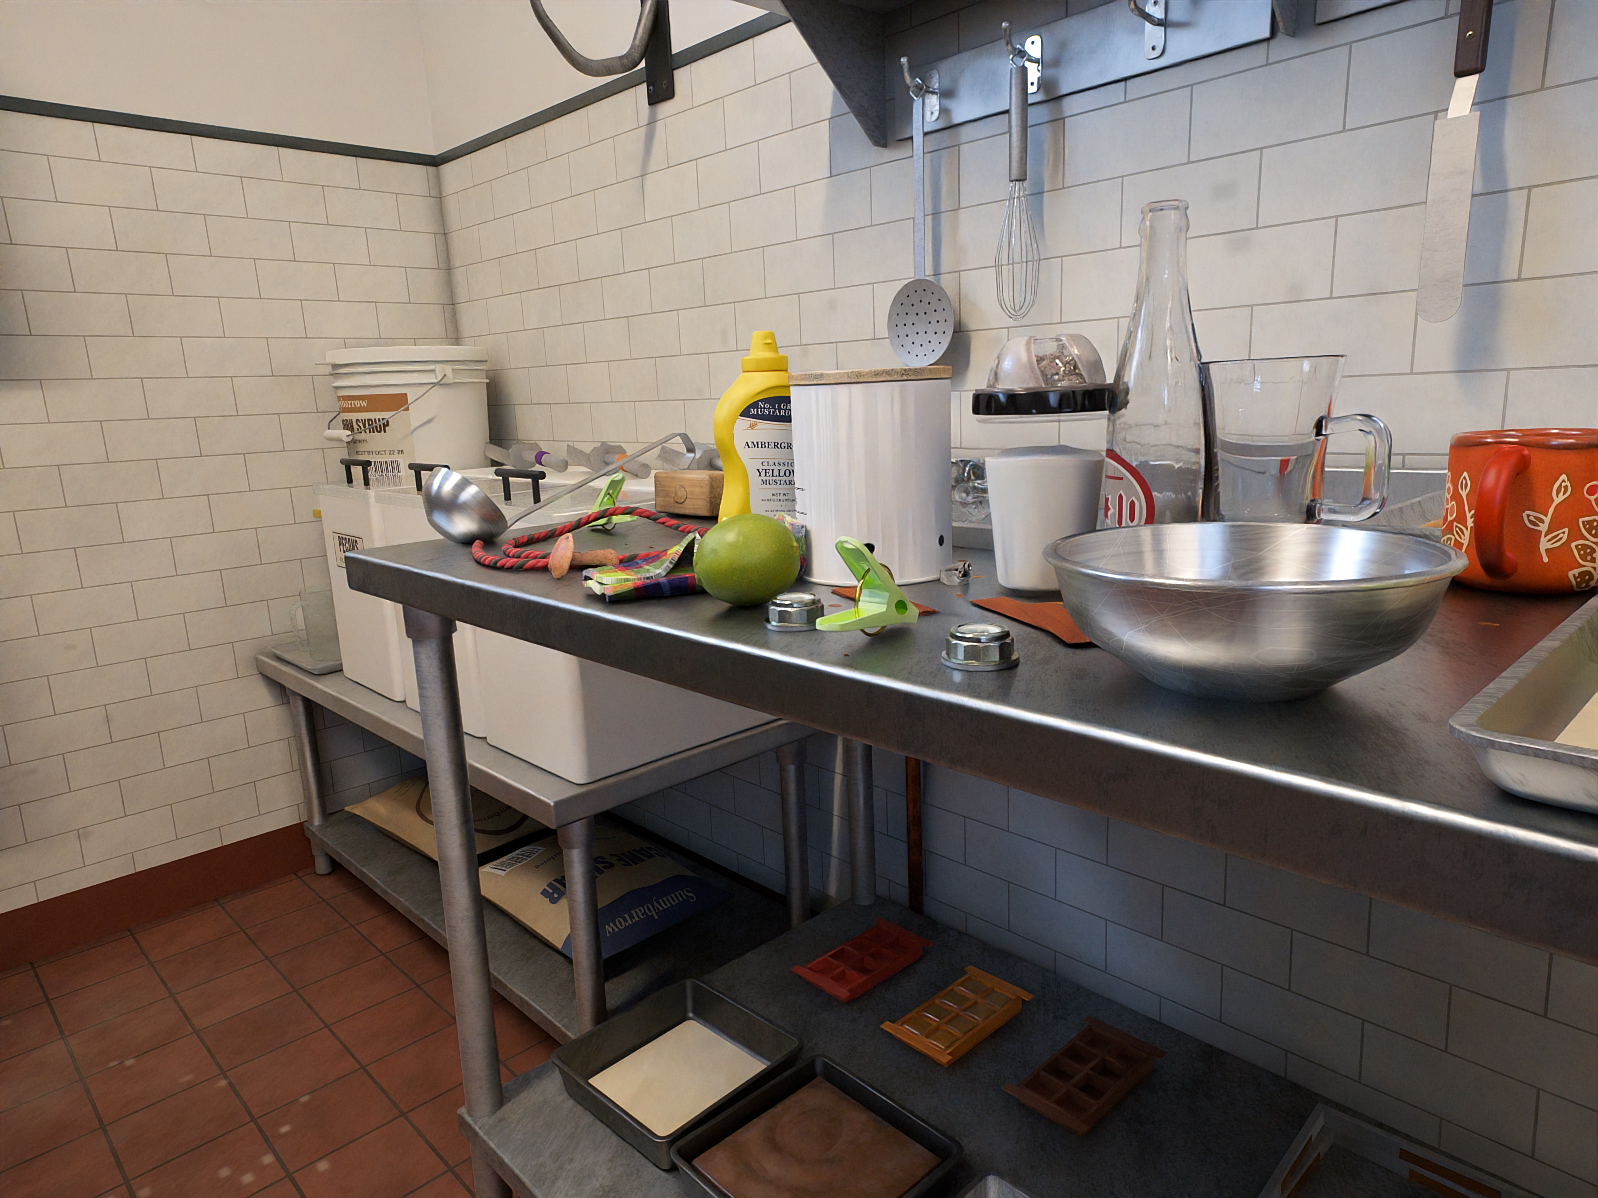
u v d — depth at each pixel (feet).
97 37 6.136
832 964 4.566
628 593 2.368
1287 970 3.866
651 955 5.402
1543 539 2.014
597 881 5.555
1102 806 1.419
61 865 6.492
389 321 7.437
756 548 2.172
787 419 2.858
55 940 6.523
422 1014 5.668
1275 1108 3.668
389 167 7.318
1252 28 3.383
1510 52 2.939
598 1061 3.989
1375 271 3.259
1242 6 3.395
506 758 4.815
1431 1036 3.541
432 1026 5.557
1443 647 1.727
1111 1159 3.458
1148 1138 3.545
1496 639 1.763
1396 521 2.761
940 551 2.491
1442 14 3.036
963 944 4.770
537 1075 3.998
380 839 6.992
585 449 6.764
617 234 6.100
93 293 6.250
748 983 4.534
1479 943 3.382
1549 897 1.057
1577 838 1.043
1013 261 3.963
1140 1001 4.359
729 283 5.457
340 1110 4.949
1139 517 2.038
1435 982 3.500
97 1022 5.776
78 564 6.355
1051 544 1.668
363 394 6.585
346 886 7.201
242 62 6.641
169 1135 4.857
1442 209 2.957
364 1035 5.512
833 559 2.456
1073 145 3.915
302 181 6.949
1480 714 1.167
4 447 6.053
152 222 6.409
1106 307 3.926
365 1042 5.453
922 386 2.373
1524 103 2.934
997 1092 3.790
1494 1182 3.178
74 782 6.481
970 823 4.876
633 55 5.401
